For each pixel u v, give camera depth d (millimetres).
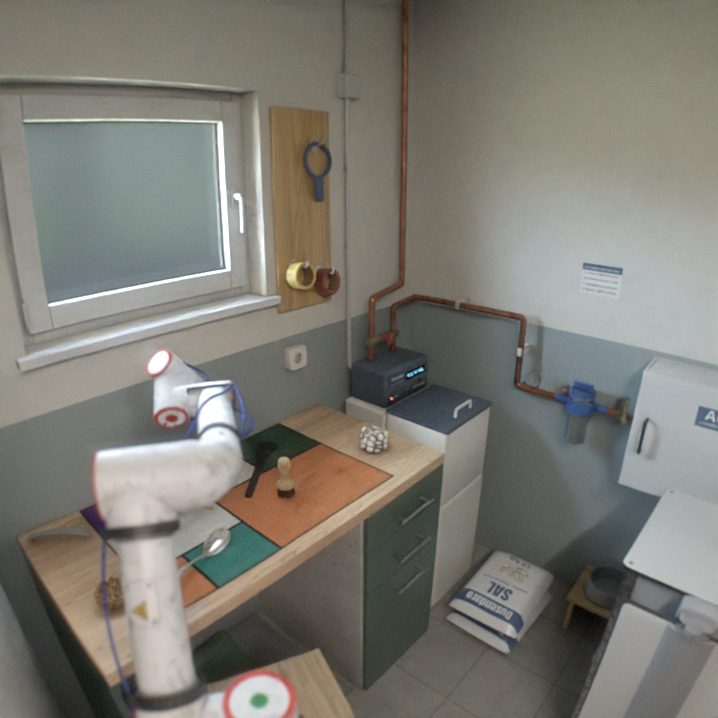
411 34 1962
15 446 1217
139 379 1459
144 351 1451
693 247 1544
